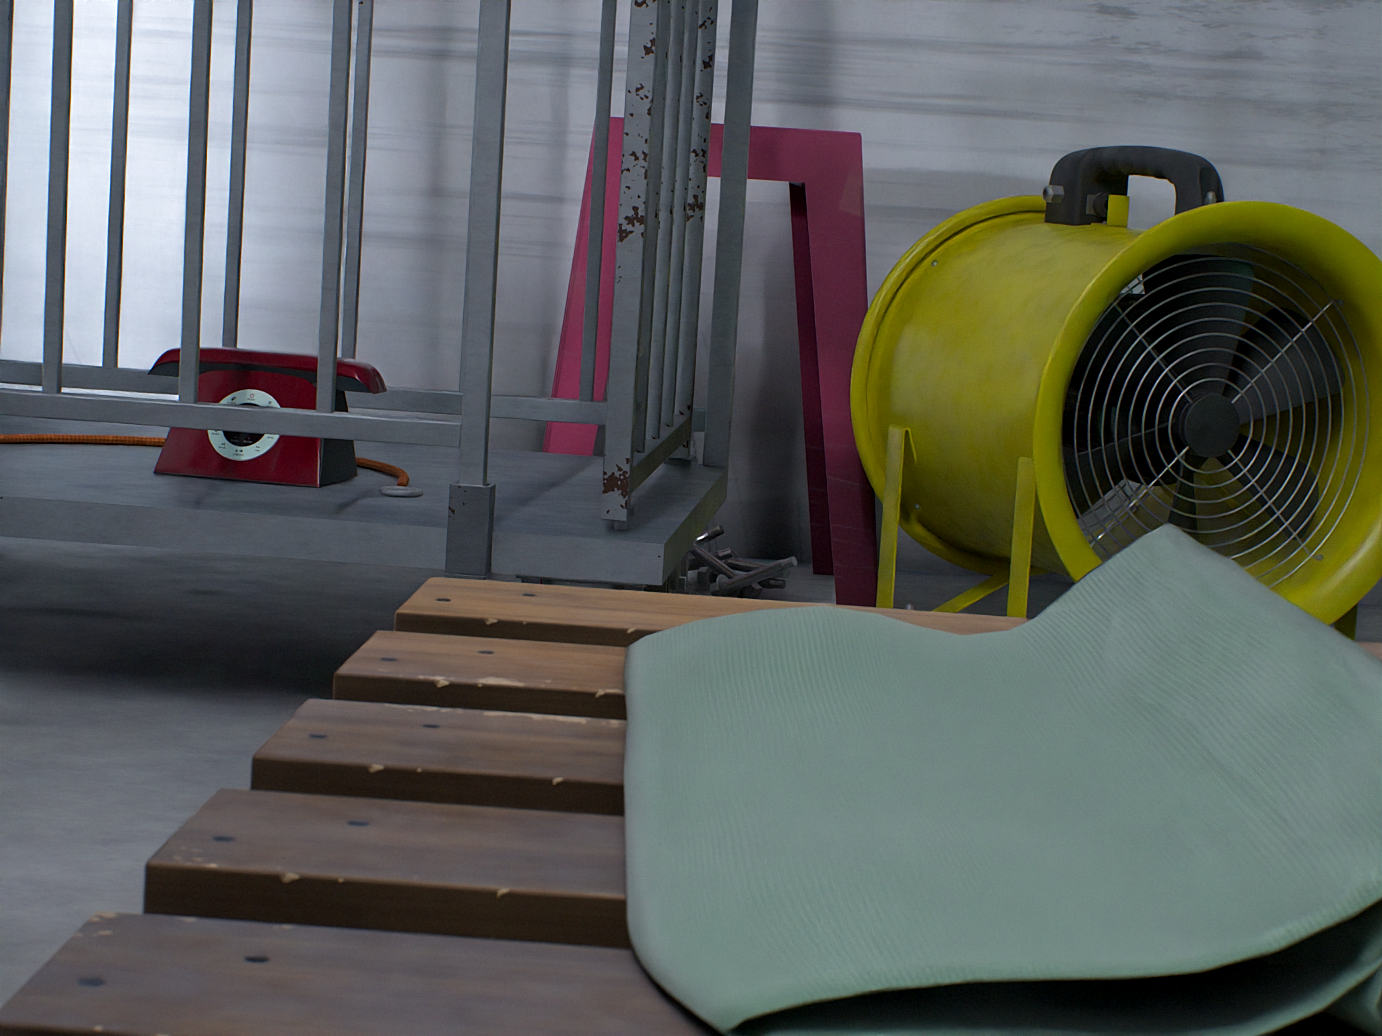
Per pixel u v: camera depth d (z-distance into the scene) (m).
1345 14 3.581
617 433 2.504
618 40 3.649
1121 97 3.610
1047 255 2.983
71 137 3.711
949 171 3.634
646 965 0.921
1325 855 0.915
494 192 2.446
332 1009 0.870
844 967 0.877
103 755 2.398
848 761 1.164
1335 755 0.993
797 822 1.063
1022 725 1.239
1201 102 3.603
